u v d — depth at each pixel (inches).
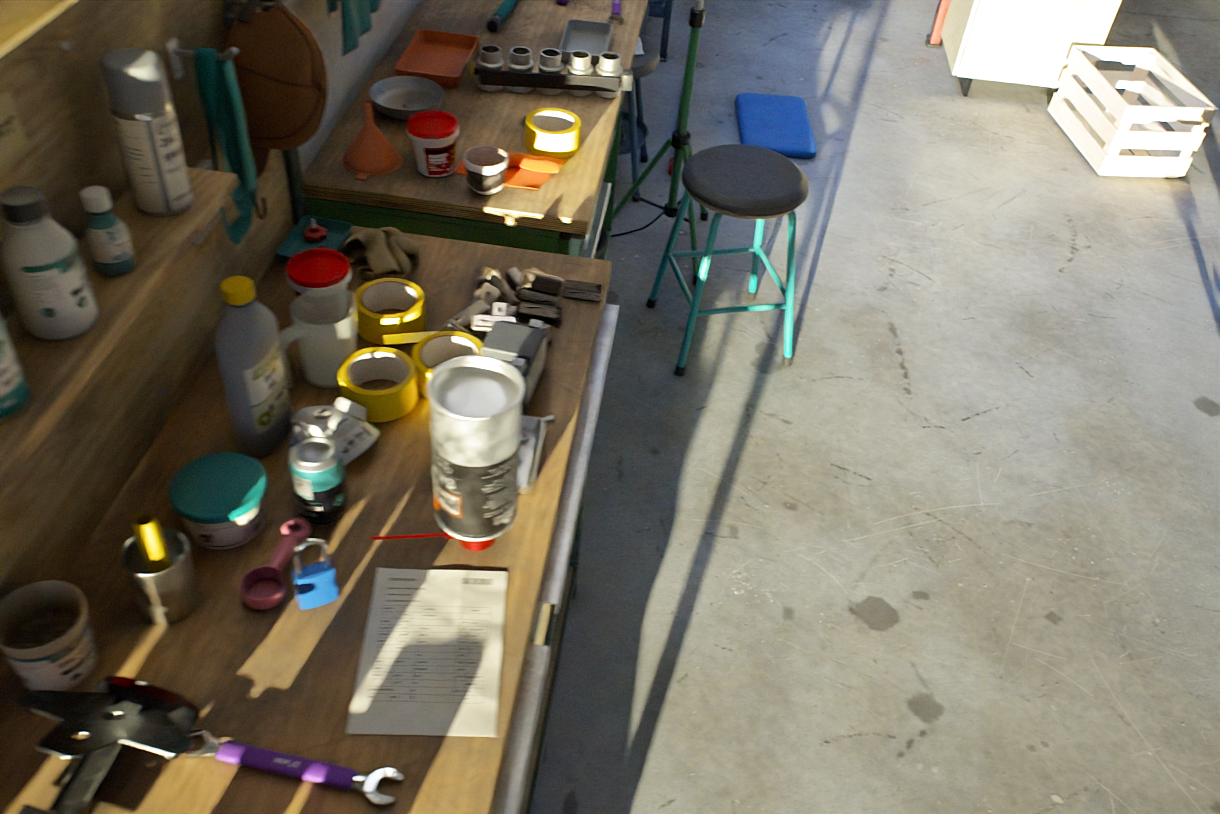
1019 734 83.47
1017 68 165.57
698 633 88.22
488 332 56.35
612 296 122.83
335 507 49.22
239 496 47.59
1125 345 122.81
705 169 105.00
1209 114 147.25
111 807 39.32
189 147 52.39
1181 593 95.52
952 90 170.97
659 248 131.05
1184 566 97.96
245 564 47.96
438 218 71.45
